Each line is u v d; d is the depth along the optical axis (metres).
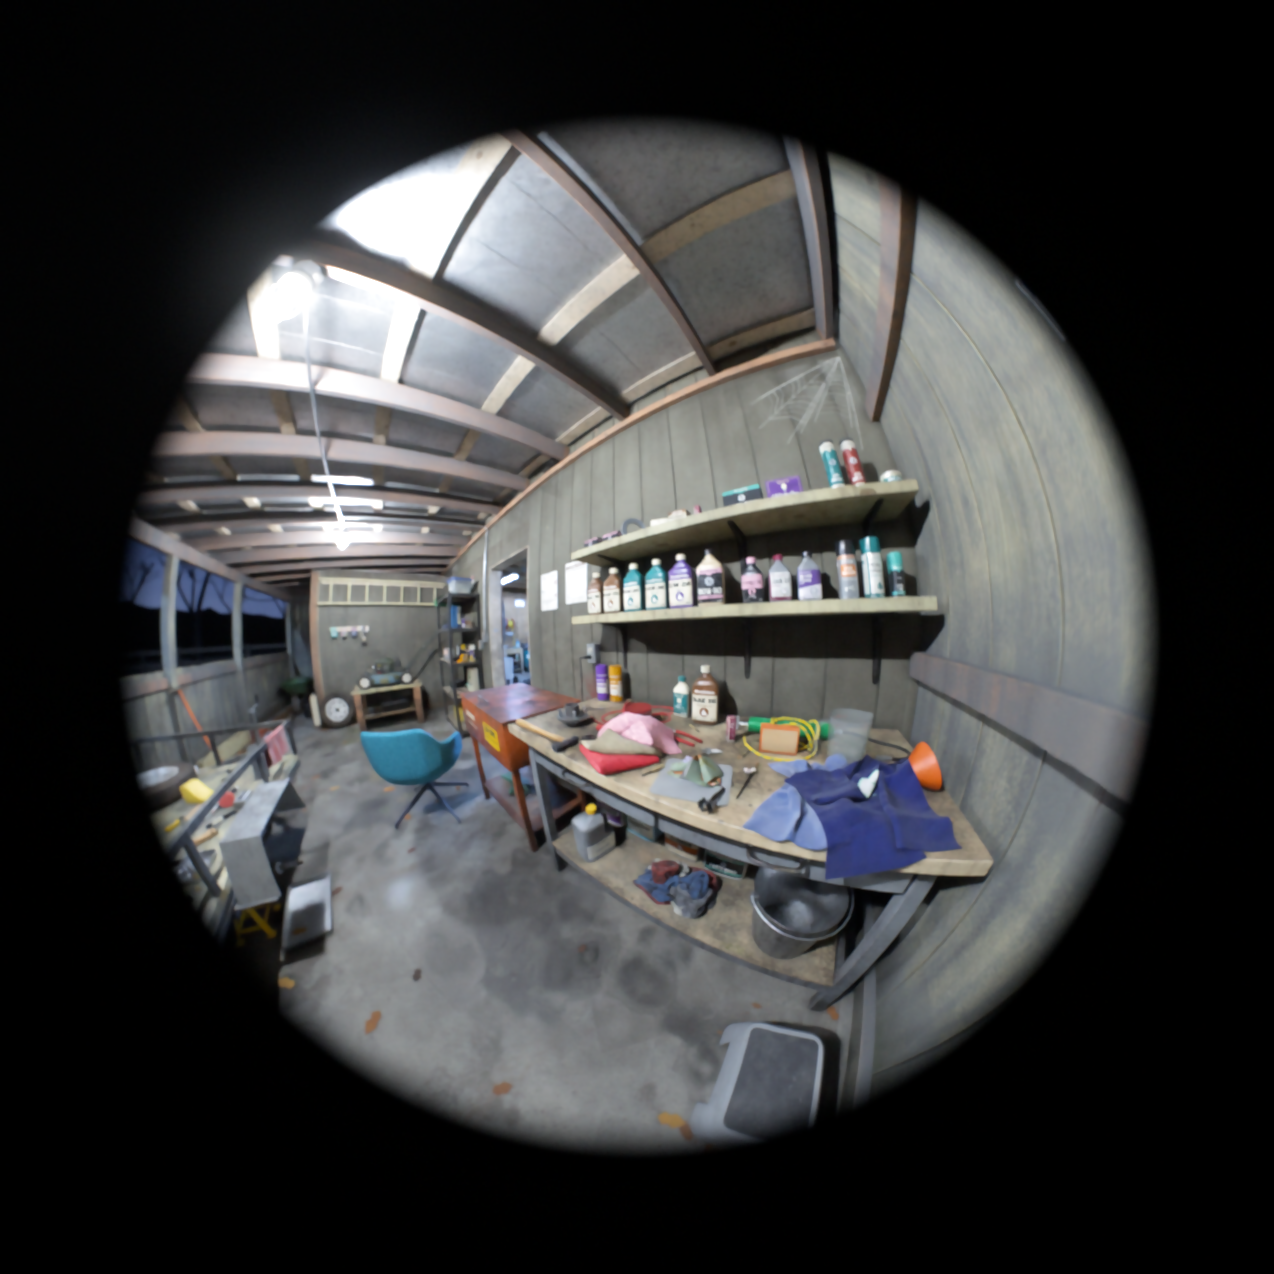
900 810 0.267
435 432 1.061
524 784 1.450
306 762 1.156
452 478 1.599
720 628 1.008
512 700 1.355
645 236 0.264
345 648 2.277
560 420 1.297
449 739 1.268
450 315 0.363
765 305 0.501
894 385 0.346
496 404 0.999
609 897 0.813
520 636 7.386
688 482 1.050
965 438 0.195
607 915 0.715
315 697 1.907
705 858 0.775
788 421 0.742
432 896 0.621
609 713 1.070
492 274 0.313
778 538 0.841
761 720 0.767
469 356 0.647
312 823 0.654
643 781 0.560
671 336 0.732
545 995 0.341
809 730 0.664
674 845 0.872
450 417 0.875
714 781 0.518
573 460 1.534
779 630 0.864
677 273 0.410
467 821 1.204
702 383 0.904
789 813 0.376
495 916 0.626
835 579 0.727
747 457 0.872
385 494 1.342
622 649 1.328
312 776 1.036
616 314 0.602
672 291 0.493
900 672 0.596
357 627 2.422
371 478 1.188
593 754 0.634
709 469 0.982
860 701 0.682
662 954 0.530
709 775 0.518
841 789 0.368
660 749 0.681
